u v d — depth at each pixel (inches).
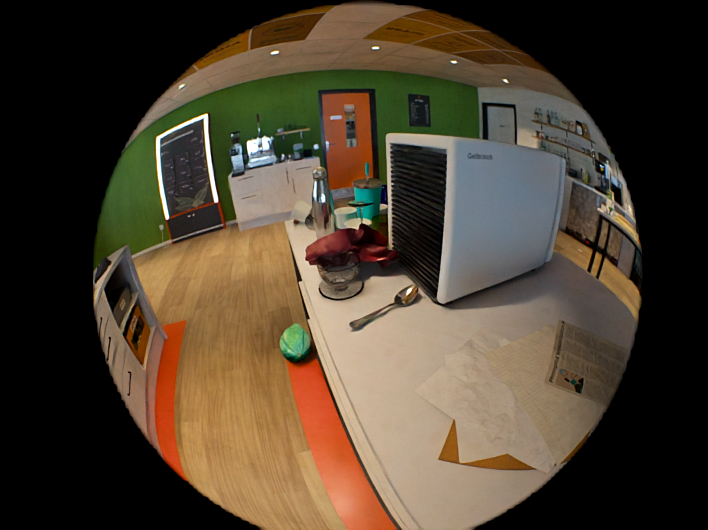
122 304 43.93
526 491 6.68
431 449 11.41
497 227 19.04
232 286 92.49
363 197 32.84
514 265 22.43
